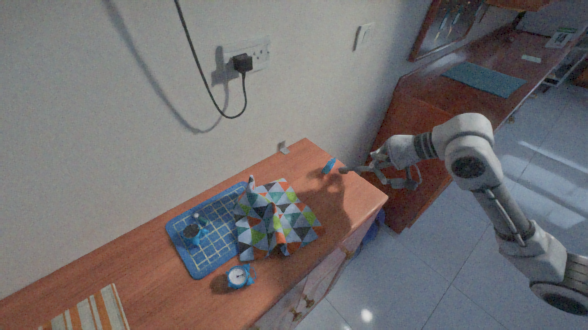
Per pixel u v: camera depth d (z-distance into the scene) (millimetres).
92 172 451
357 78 876
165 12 382
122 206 537
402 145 542
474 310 1247
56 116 368
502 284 1344
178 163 570
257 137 702
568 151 2194
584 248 1515
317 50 657
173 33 406
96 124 410
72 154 412
